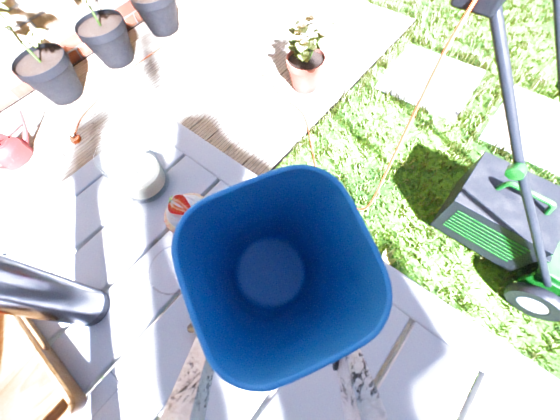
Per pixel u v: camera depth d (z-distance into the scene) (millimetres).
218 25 1943
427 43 1699
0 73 1593
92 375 370
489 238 987
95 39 1585
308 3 1992
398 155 1365
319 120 1481
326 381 351
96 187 507
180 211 398
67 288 335
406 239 1147
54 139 1555
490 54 1621
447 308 378
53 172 1451
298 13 1945
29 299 288
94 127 1577
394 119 1468
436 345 360
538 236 809
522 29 1723
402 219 1214
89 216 480
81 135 1556
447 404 332
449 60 1636
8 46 1559
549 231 898
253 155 1417
